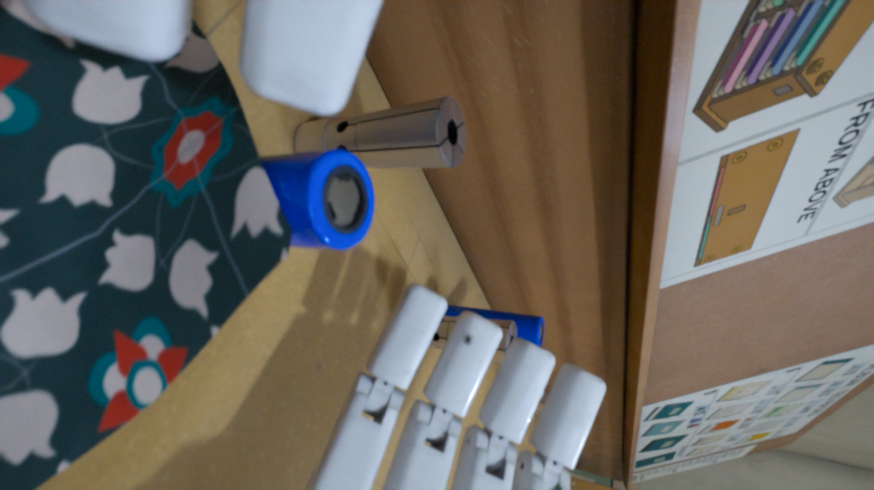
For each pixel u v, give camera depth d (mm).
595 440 613
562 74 153
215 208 69
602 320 300
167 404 104
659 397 421
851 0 130
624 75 146
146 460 100
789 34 136
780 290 279
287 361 141
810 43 140
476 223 250
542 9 137
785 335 344
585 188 197
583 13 134
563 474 120
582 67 149
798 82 151
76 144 81
